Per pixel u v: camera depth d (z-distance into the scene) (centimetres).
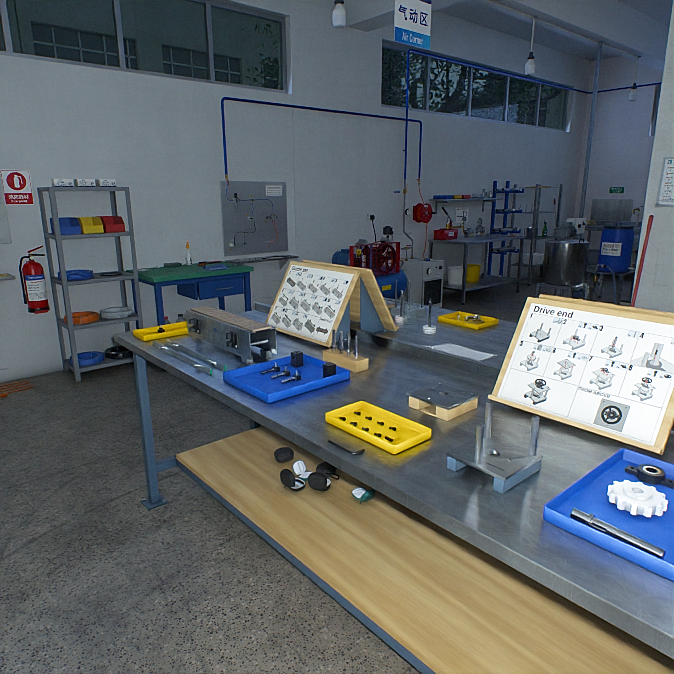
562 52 859.8
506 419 146.3
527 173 861.2
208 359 195.0
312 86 563.4
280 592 201.4
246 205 537.3
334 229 620.7
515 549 93.3
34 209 418.2
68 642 179.6
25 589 203.7
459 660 145.5
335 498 222.7
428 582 174.6
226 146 513.1
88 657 173.7
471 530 99.4
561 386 144.6
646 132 877.0
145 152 464.9
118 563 217.7
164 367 199.3
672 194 361.3
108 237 458.4
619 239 681.4
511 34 762.1
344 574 178.5
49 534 236.5
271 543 202.2
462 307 692.6
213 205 516.1
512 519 101.8
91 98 429.3
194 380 181.1
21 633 183.4
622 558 90.8
